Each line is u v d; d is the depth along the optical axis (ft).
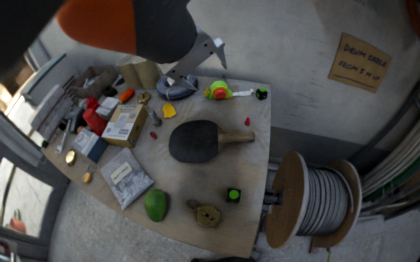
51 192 3.252
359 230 2.083
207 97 1.906
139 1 0.313
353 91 1.474
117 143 1.568
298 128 2.533
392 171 1.267
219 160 1.408
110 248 2.818
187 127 1.622
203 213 1.111
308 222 1.742
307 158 3.239
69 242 2.735
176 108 1.855
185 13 0.523
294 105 2.154
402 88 0.824
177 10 0.440
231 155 1.423
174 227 1.091
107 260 2.585
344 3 0.707
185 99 1.929
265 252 2.579
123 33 0.395
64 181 3.820
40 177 2.857
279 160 3.636
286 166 2.700
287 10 1.119
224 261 2.269
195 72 2.243
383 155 2.023
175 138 1.569
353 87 1.430
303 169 1.895
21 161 2.162
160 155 1.504
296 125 2.491
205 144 1.474
